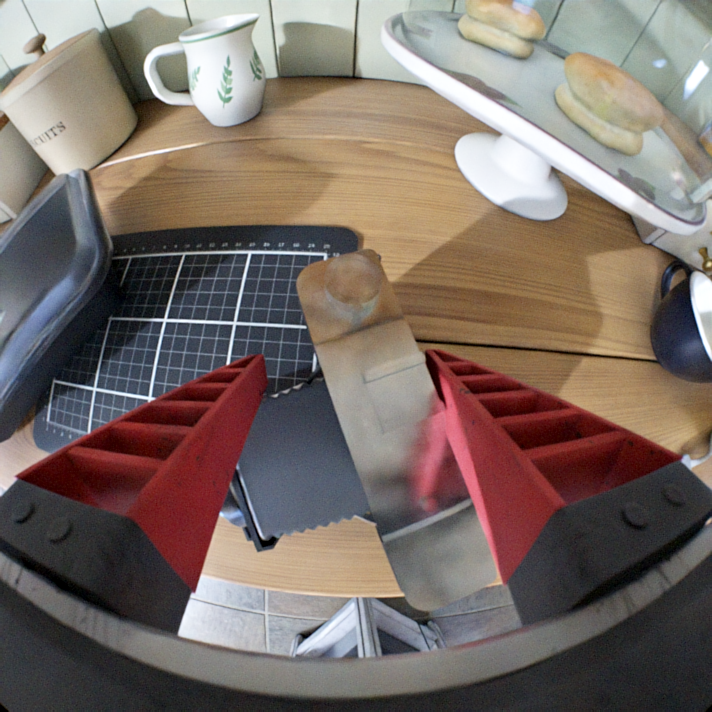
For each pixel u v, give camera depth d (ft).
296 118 0.742
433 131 0.754
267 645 2.507
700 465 0.503
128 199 0.634
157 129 0.733
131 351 0.513
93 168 0.689
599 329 0.596
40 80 0.286
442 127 0.765
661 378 0.573
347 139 0.726
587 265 0.649
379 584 0.431
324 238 0.603
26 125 0.371
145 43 0.547
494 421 0.173
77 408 0.469
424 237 0.627
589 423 0.166
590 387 0.553
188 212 0.621
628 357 0.593
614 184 0.272
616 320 0.608
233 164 0.672
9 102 0.262
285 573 0.428
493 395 0.210
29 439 0.438
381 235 0.621
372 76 0.829
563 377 0.555
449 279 0.600
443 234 0.633
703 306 0.494
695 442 0.524
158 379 0.502
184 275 0.564
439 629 2.518
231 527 0.445
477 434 0.187
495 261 0.623
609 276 0.647
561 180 0.749
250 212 0.624
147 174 0.663
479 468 0.181
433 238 0.628
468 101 0.308
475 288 0.598
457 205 0.663
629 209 0.290
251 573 0.423
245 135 0.712
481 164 0.673
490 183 0.664
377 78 0.838
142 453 0.173
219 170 0.665
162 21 0.484
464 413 0.212
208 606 2.600
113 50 0.517
